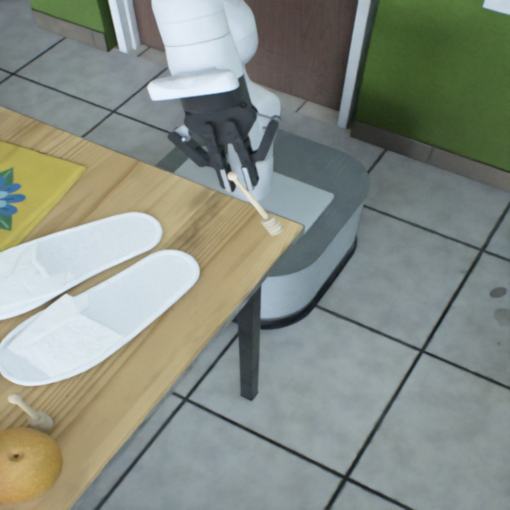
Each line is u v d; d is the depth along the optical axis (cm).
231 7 103.5
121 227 91.0
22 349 78.9
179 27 67.4
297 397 154.8
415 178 197.2
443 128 186.8
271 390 155.7
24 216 92.6
